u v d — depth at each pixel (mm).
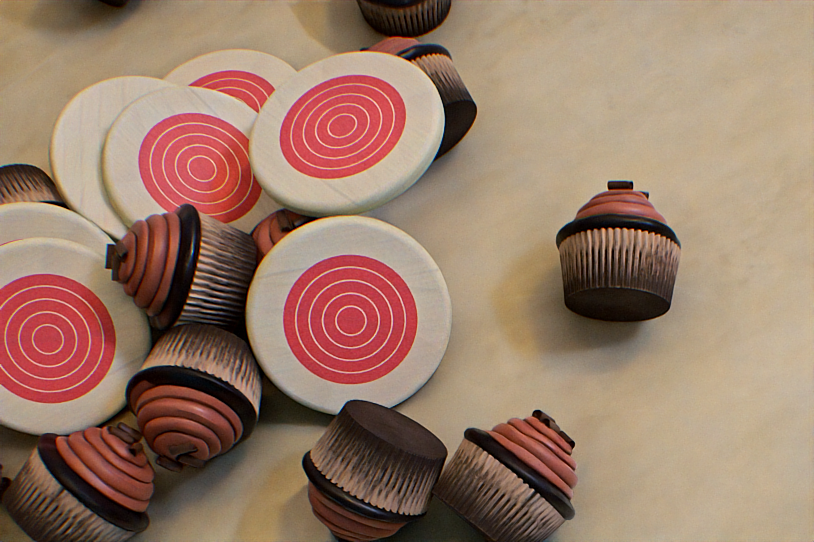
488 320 639
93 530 555
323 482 551
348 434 549
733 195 663
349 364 602
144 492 569
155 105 626
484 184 667
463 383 627
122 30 707
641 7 707
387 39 636
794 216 659
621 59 695
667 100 685
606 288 587
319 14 708
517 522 552
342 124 595
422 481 561
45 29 708
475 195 665
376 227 579
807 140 675
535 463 551
